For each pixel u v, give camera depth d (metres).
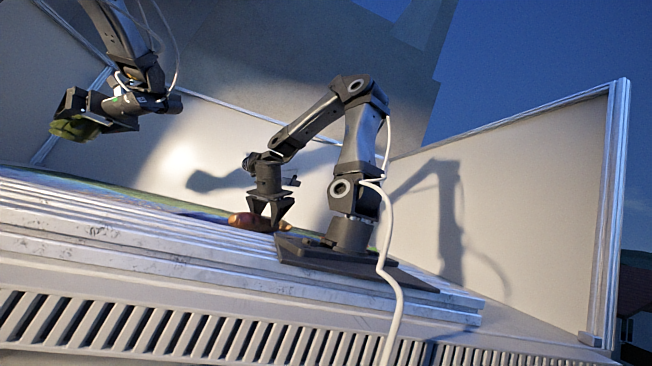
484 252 0.563
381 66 1.476
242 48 1.224
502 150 0.647
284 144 0.548
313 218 1.148
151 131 0.997
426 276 0.366
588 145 0.463
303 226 1.128
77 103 0.498
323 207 1.171
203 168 1.036
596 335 0.336
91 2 0.379
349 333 0.195
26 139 0.811
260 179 0.550
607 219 0.376
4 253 0.169
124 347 0.152
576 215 0.431
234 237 0.281
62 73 0.823
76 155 0.910
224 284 0.210
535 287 0.439
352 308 0.236
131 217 0.247
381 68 1.474
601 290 0.348
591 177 0.436
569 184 0.463
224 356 0.171
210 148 1.056
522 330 0.315
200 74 1.143
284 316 0.187
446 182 0.800
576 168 0.465
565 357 0.260
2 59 0.658
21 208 0.180
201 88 1.136
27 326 0.142
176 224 0.277
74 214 0.205
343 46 1.413
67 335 0.147
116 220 0.217
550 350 0.270
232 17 1.232
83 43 0.829
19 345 0.137
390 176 1.223
